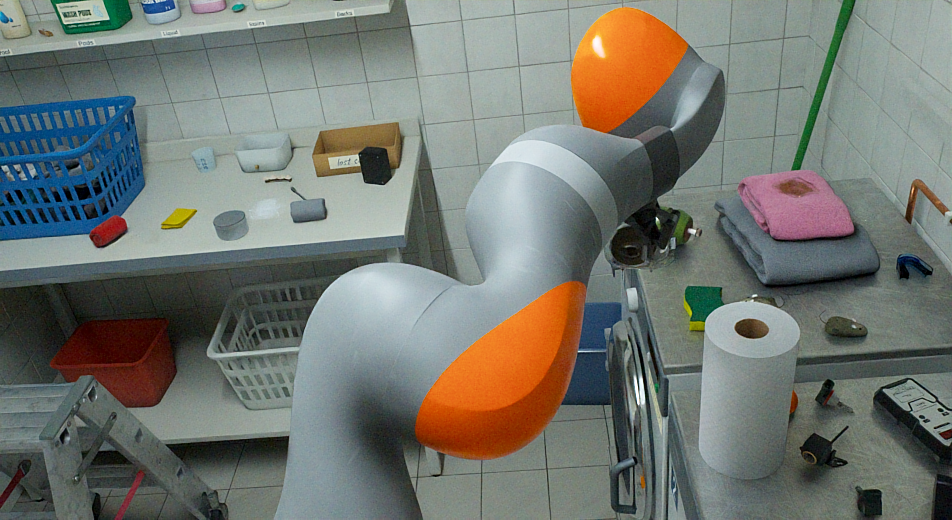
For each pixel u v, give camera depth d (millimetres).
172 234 2202
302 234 2119
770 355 1088
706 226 1794
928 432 1204
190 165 2562
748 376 1108
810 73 2389
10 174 2297
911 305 1495
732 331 1137
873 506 1120
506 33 2399
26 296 2850
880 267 1599
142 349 2800
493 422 633
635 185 794
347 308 678
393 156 2349
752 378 1108
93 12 2194
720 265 1668
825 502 1164
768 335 1121
